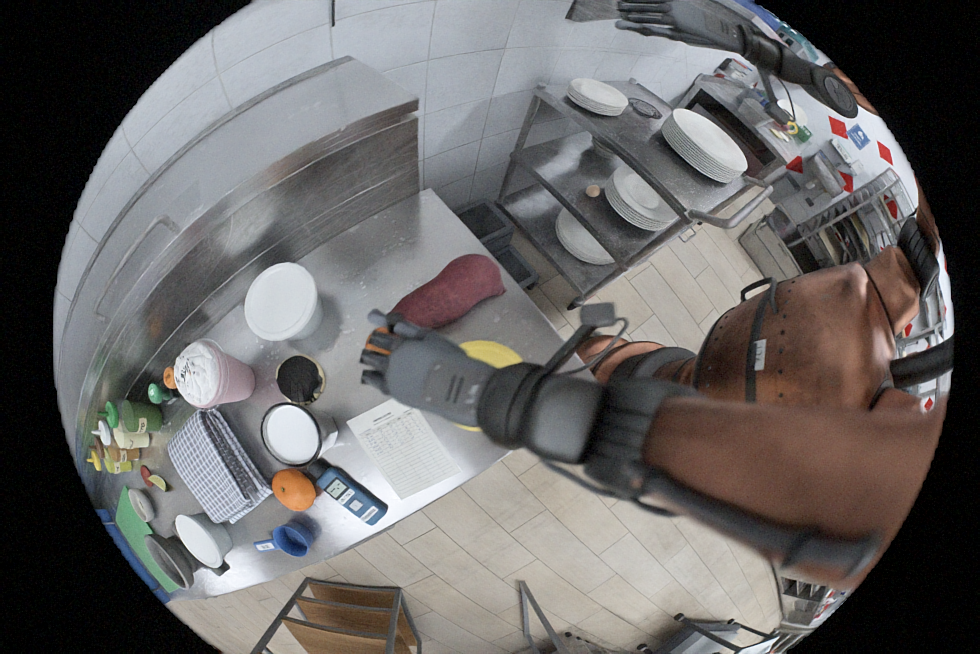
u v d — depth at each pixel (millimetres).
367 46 341
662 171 675
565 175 1015
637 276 1589
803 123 1097
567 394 196
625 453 164
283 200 329
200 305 353
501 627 1083
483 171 1122
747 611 1233
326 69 300
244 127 259
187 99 159
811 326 271
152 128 135
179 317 324
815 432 57
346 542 387
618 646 1096
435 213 524
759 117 857
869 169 852
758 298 418
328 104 283
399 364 233
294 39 215
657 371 787
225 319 425
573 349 243
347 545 386
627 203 900
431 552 1156
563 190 997
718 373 431
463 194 1210
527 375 210
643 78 873
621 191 910
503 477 1285
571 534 1267
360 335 464
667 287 1610
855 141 792
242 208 283
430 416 457
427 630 1017
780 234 1495
